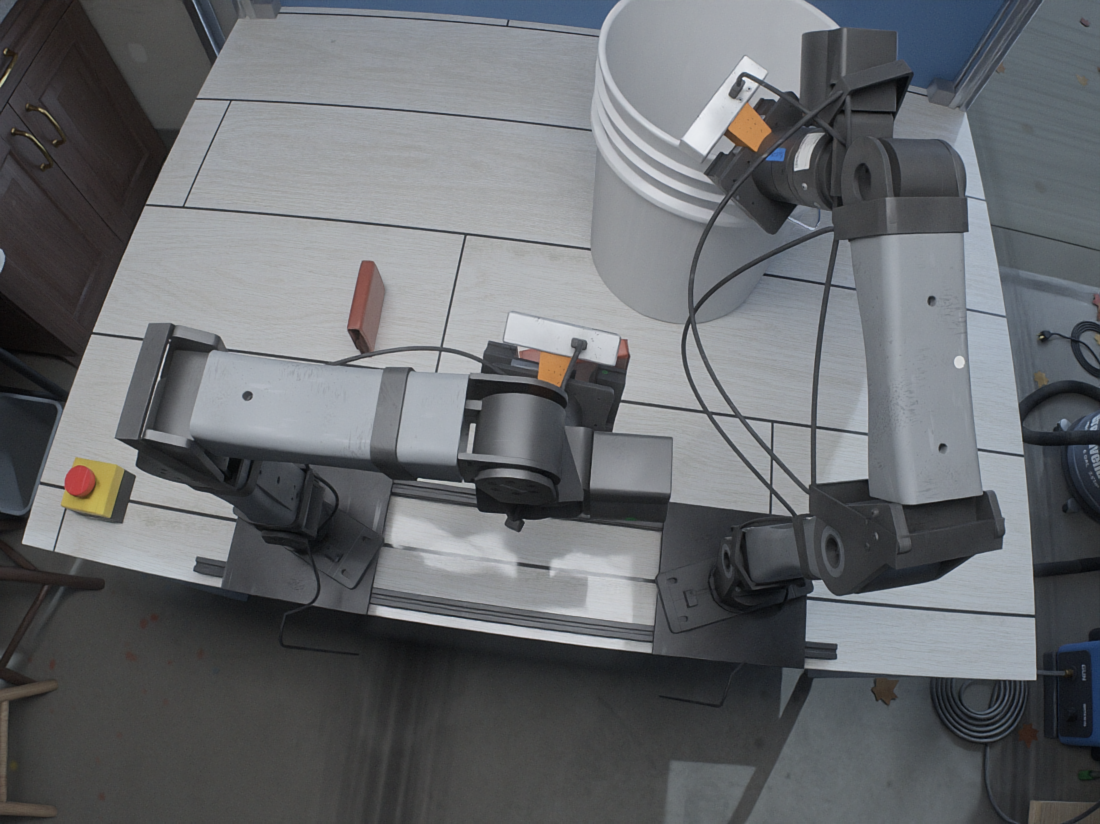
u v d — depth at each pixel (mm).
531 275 1013
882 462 420
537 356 653
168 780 1417
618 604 853
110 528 855
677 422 941
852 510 441
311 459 426
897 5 1048
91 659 1501
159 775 1420
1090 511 1659
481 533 877
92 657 1503
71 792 1386
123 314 967
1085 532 1713
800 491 913
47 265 1487
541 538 878
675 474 915
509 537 877
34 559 1576
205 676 1508
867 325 425
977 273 1054
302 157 1077
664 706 1534
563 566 867
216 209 1037
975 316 1025
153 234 1018
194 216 1032
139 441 395
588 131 1115
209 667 1516
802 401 960
